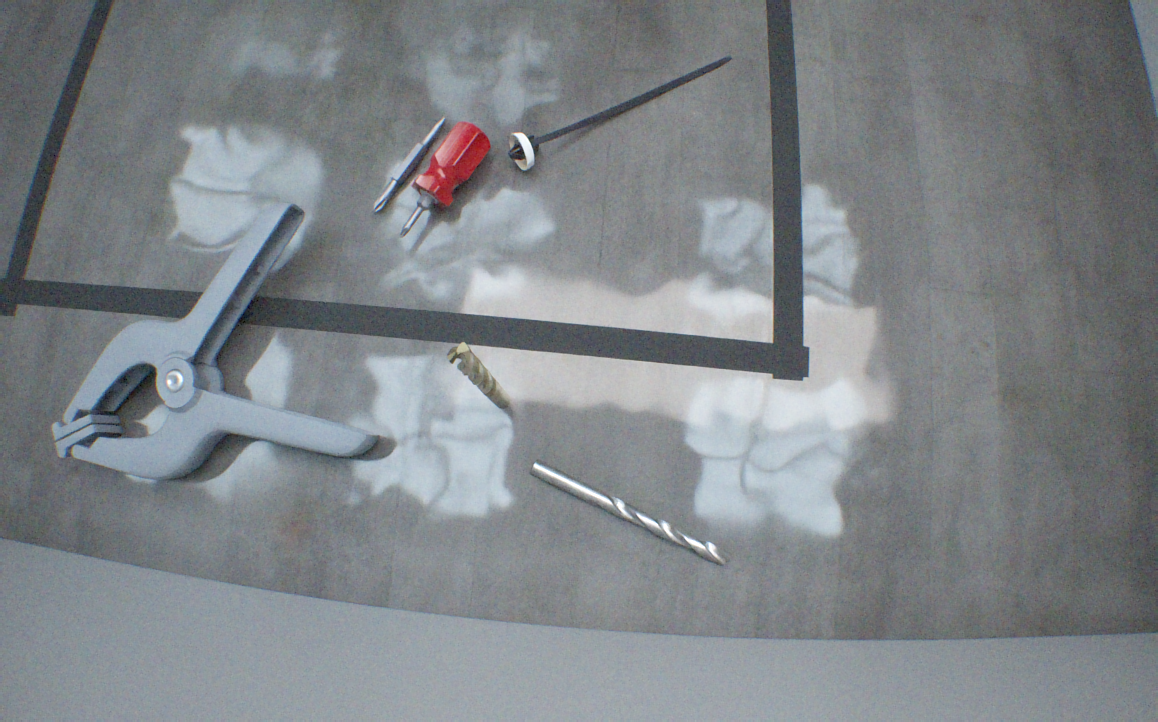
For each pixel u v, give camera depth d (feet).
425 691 0.733
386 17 1.475
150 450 1.190
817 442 1.269
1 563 1.003
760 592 1.216
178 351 1.203
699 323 1.318
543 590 1.223
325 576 1.231
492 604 1.219
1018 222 1.356
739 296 1.328
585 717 0.695
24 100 1.466
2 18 1.527
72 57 1.487
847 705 0.766
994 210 1.362
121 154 1.421
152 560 1.237
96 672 0.595
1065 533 1.223
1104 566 1.206
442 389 1.299
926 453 1.261
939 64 1.437
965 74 1.432
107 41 1.493
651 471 1.264
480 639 1.040
